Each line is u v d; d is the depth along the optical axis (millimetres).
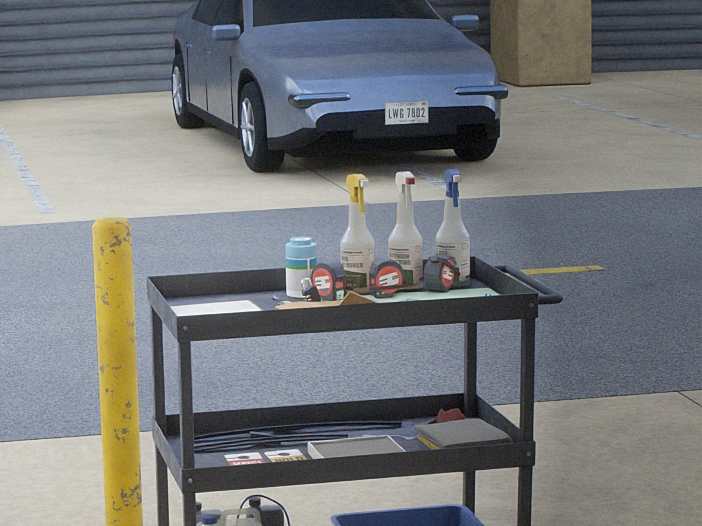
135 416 5505
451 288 4828
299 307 4603
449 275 4766
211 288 4890
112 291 5380
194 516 4532
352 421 4959
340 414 5014
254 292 4894
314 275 4746
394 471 4542
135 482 5550
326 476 4530
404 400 5020
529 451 4561
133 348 5451
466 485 5070
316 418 5011
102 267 5371
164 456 4777
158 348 4889
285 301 4754
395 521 5001
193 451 4487
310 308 4413
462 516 4979
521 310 4461
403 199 4777
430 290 4782
